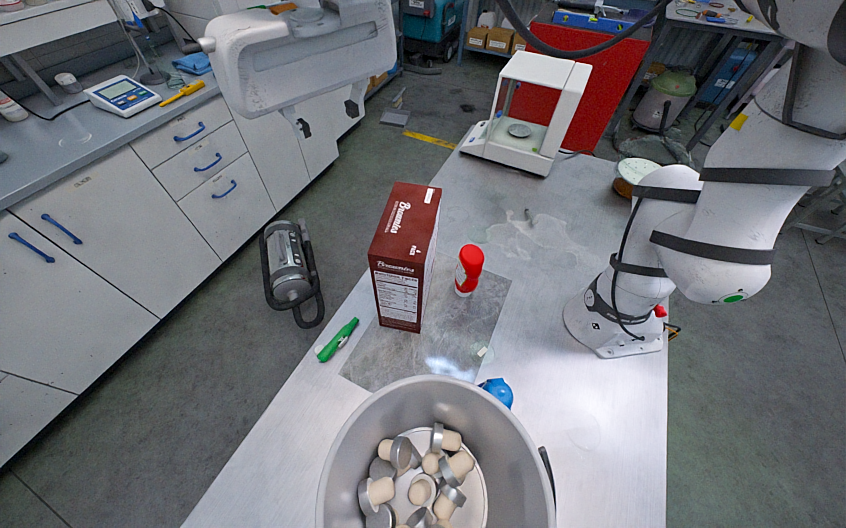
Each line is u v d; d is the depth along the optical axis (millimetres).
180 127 1327
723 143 400
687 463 1326
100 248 1227
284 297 1606
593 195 1057
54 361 1227
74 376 1310
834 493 1271
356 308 789
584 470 592
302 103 1885
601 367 709
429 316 777
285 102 325
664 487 578
